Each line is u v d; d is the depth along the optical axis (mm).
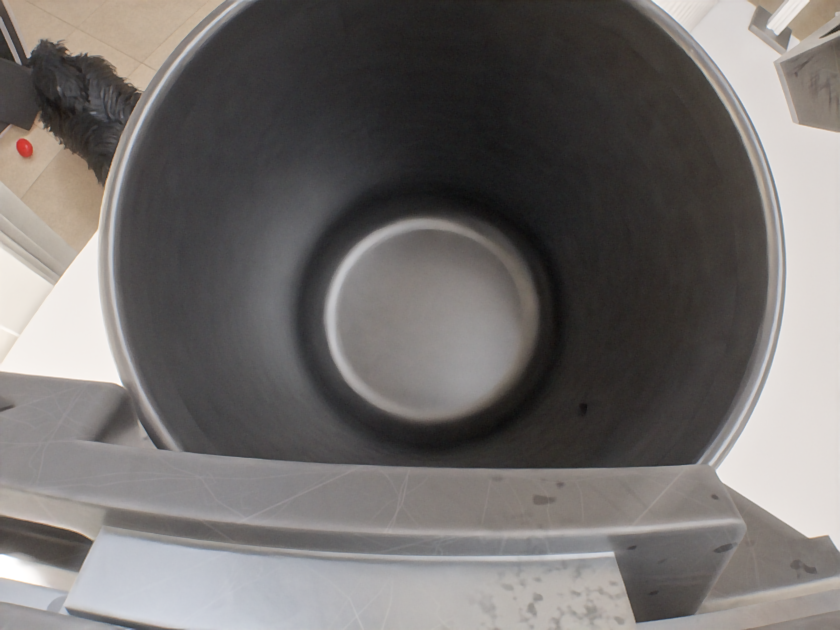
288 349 119
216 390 72
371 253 148
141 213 61
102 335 403
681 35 60
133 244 60
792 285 506
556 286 139
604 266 109
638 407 78
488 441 125
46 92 911
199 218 77
